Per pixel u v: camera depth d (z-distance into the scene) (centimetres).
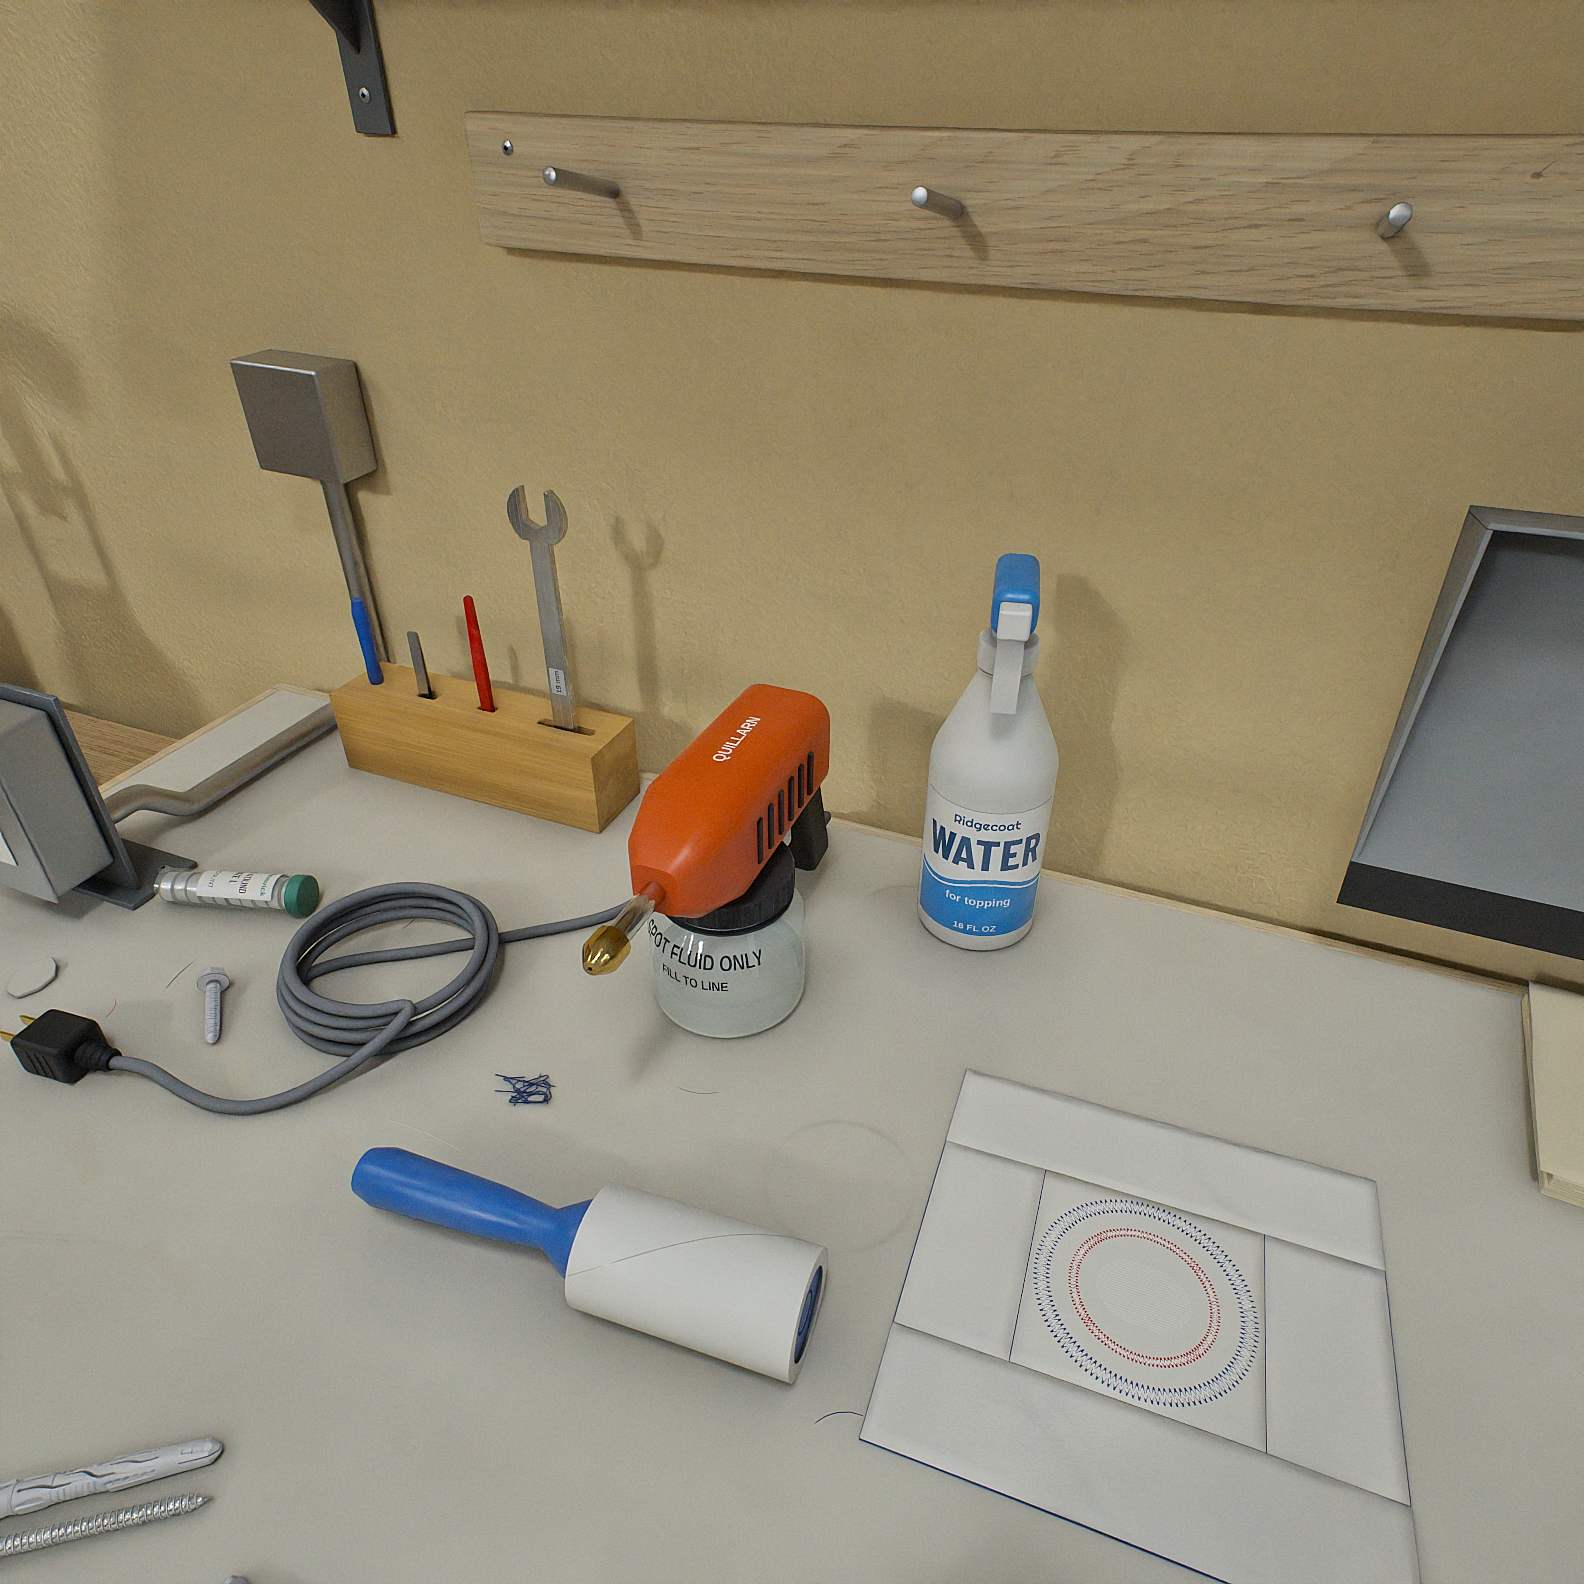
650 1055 62.0
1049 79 55.2
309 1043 62.2
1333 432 58.4
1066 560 67.5
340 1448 44.9
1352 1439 45.3
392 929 70.8
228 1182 55.2
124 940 70.0
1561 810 58.3
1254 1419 45.8
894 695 77.5
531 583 85.1
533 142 64.9
